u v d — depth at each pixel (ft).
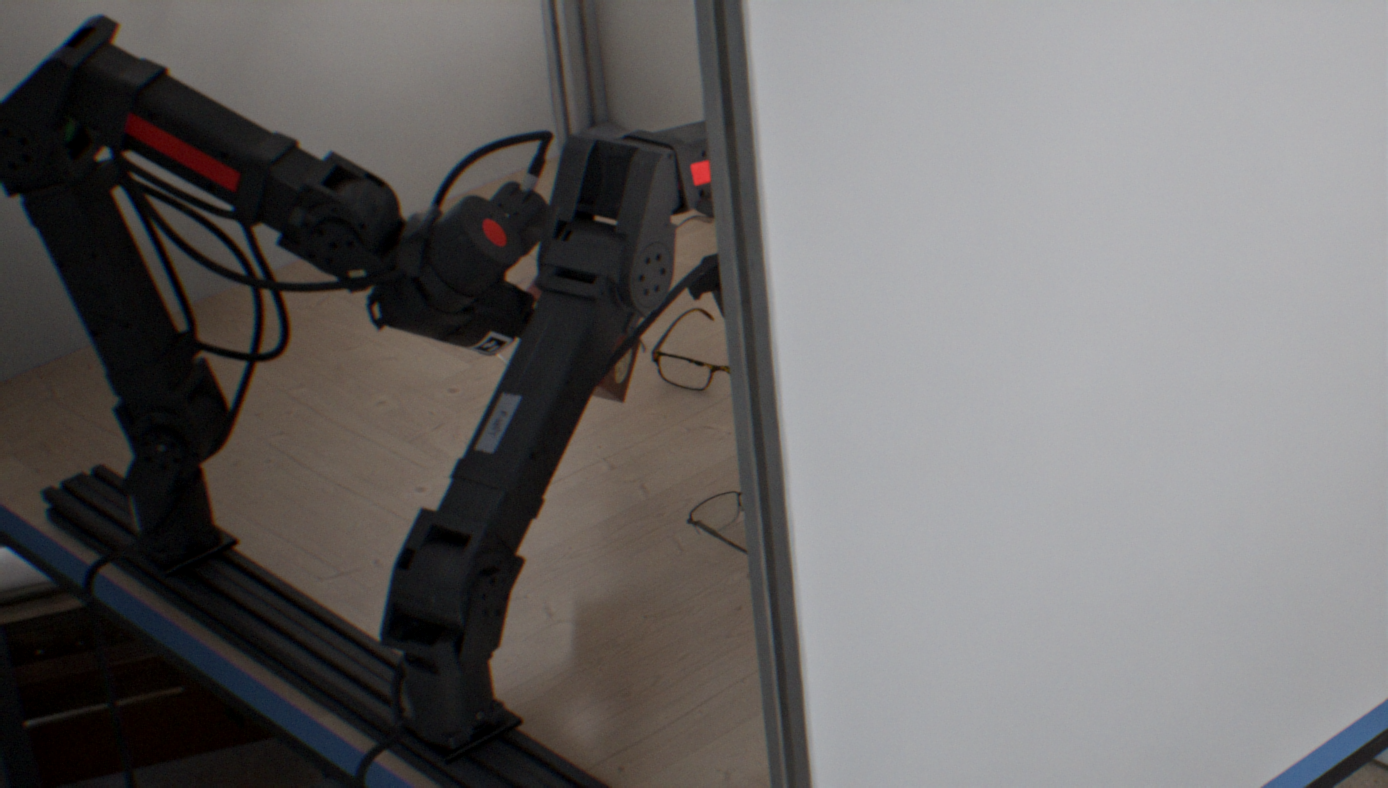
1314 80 6.204
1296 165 6.251
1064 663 6.191
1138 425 6.124
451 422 8.536
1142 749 6.502
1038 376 5.833
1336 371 6.603
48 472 8.336
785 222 5.183
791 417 5.348
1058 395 5.898
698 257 9.444
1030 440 5.877
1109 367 5.992
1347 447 6.732
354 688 7.171
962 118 5.438
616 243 7.093
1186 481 6.311
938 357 5.595
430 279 7.177
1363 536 6.900
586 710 7.247
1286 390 6.482
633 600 7.680
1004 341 5.724
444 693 6.856
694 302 9.167
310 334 9.044
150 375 7.417
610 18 9.900
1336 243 6.449
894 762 5.875
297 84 9.293
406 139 9.680
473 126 9.870
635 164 7.087
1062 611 6.130
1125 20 5.692
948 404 5.659
